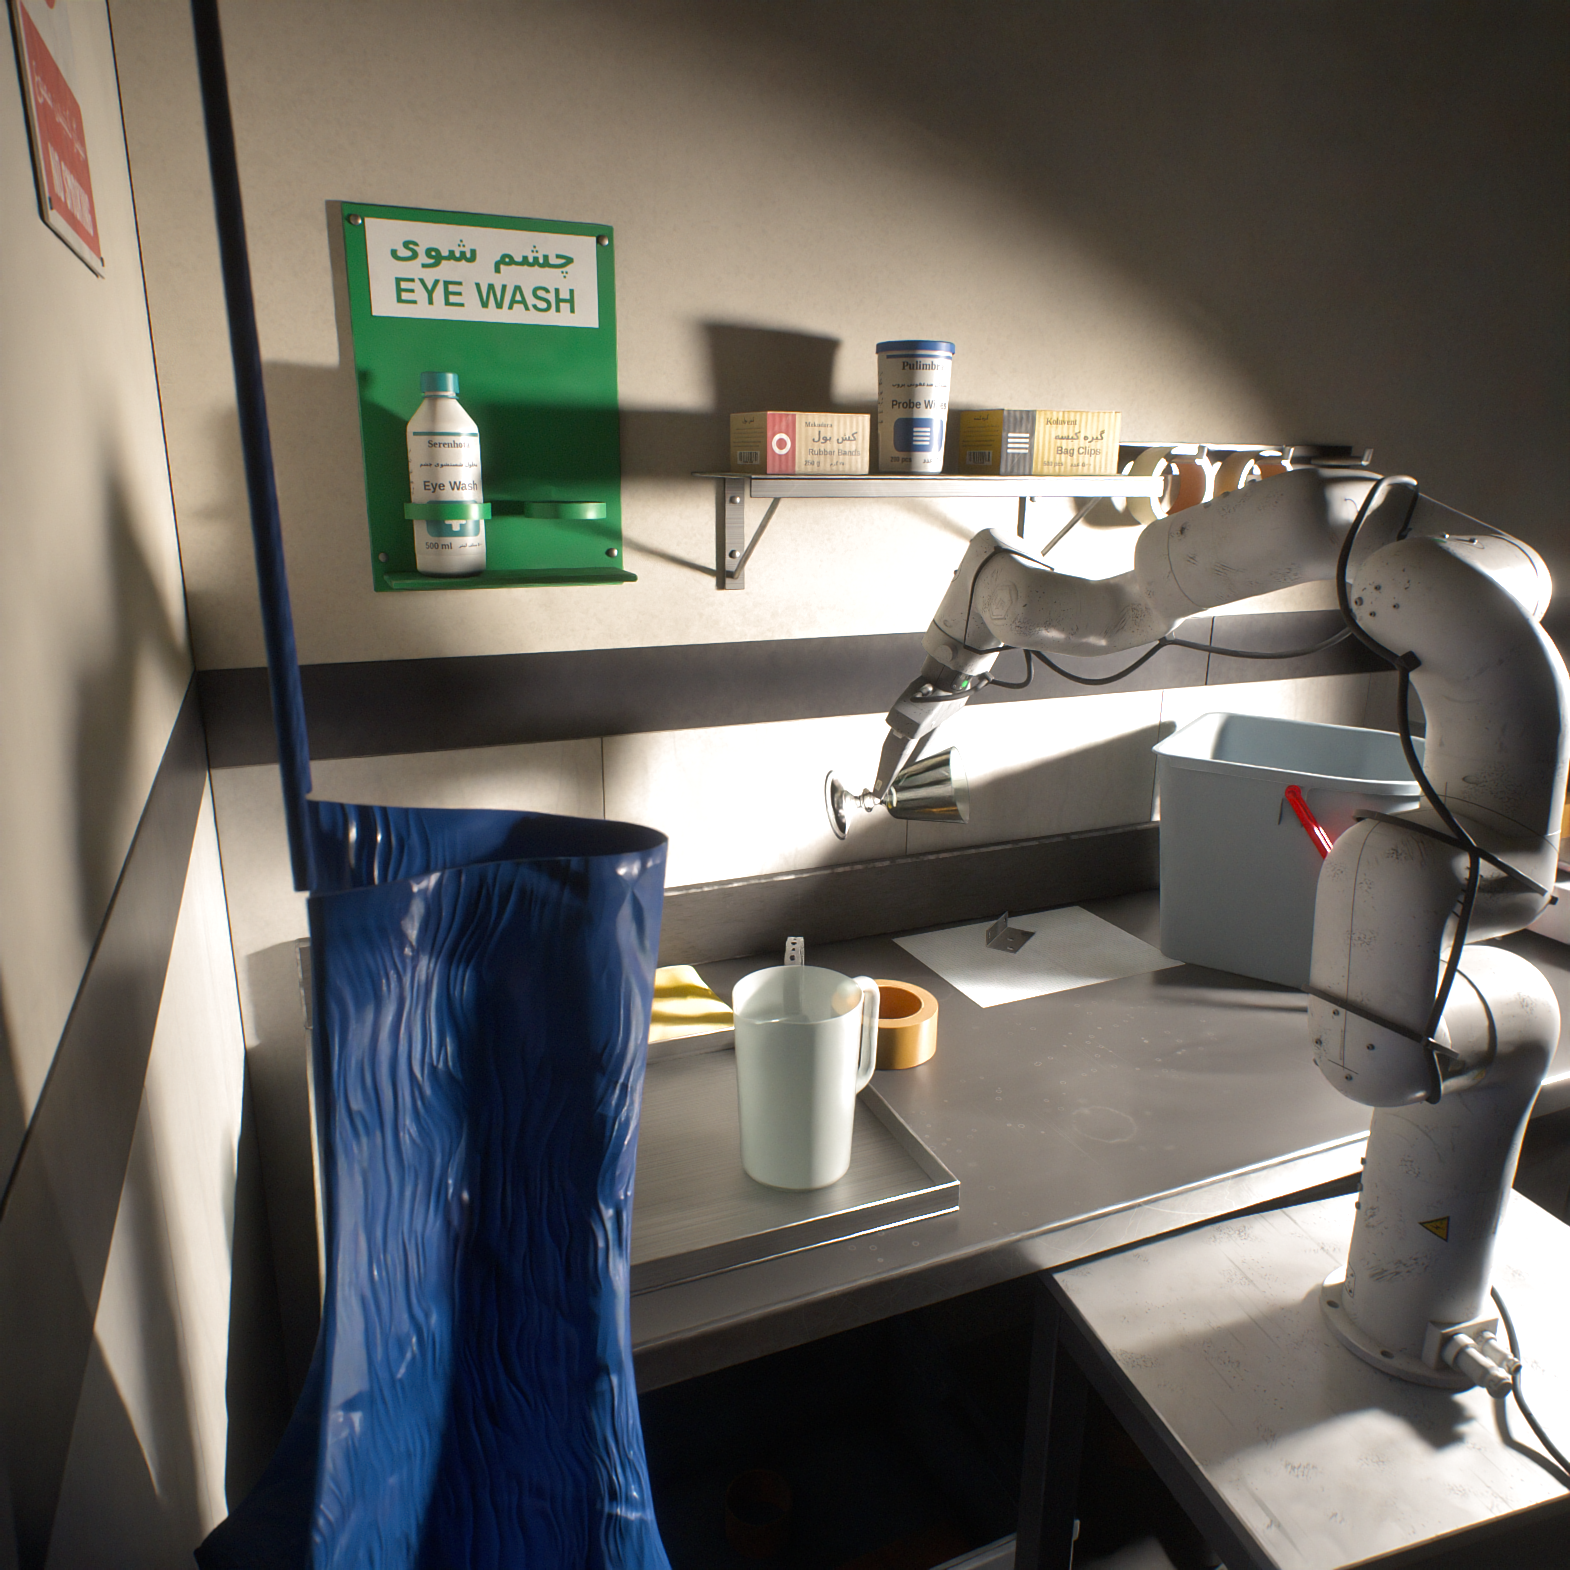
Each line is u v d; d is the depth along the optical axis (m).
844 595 1.383
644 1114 1.078
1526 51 1.580
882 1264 0.886
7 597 0.409
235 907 1.197
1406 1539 0.721
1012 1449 1.305
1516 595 0.791
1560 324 1.737
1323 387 1.590
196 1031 0.820
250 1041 1.238
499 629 1.233
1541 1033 0.787
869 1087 1.086
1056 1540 1.015
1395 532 0.881
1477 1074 0.774
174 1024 0.710
